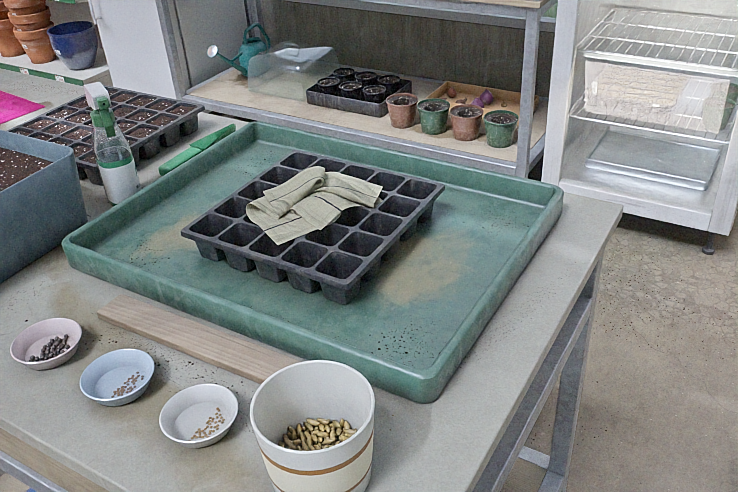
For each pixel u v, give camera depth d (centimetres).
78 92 163.2
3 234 100.0
